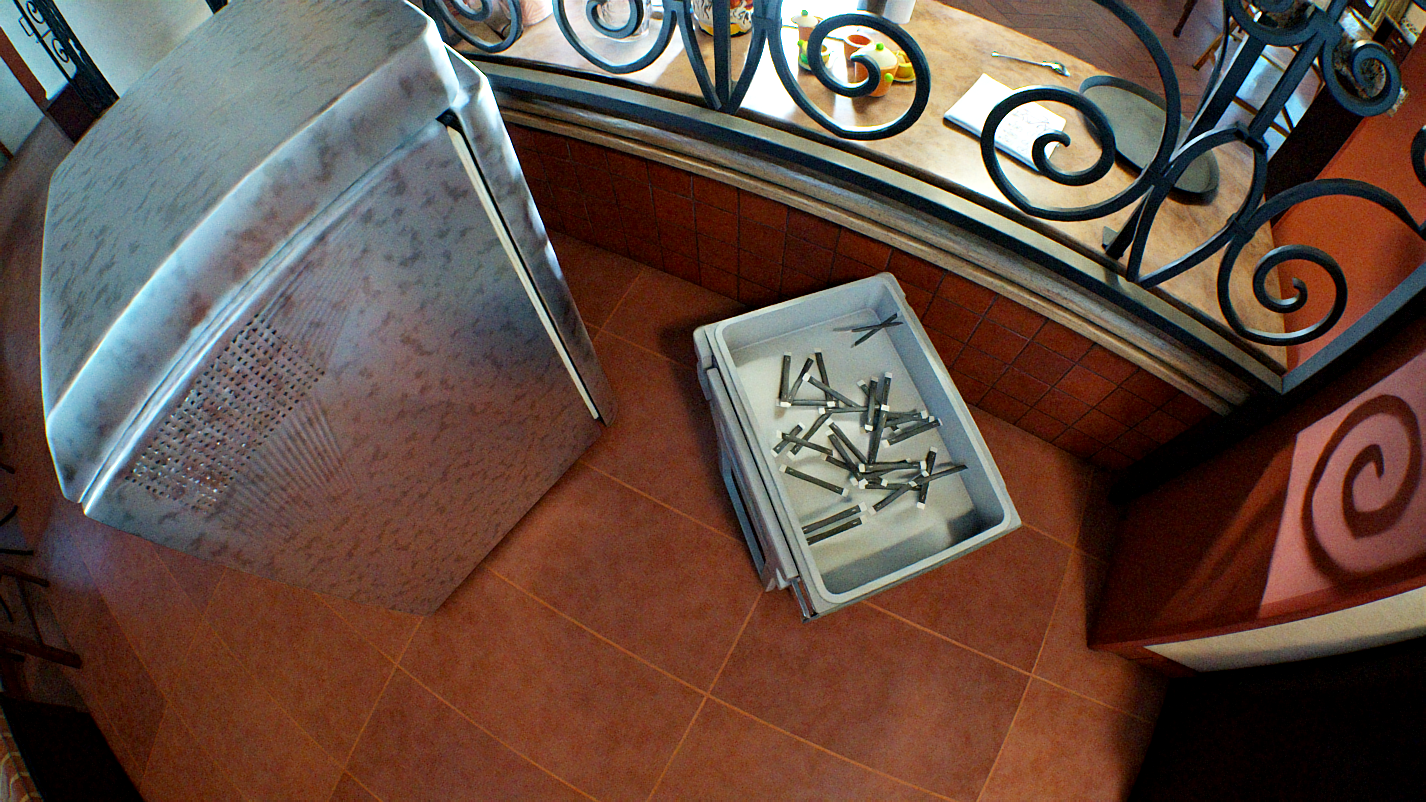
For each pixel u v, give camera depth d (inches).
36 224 82.94
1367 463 17.86
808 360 38.17
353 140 17.44
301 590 46.43
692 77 35.93
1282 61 89.32
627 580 46.79
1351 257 21.81
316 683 42.96
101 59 39.72
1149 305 28.45
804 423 36.69
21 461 53.09
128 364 13.93
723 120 34.45
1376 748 14.48
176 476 17.58
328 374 22.57
